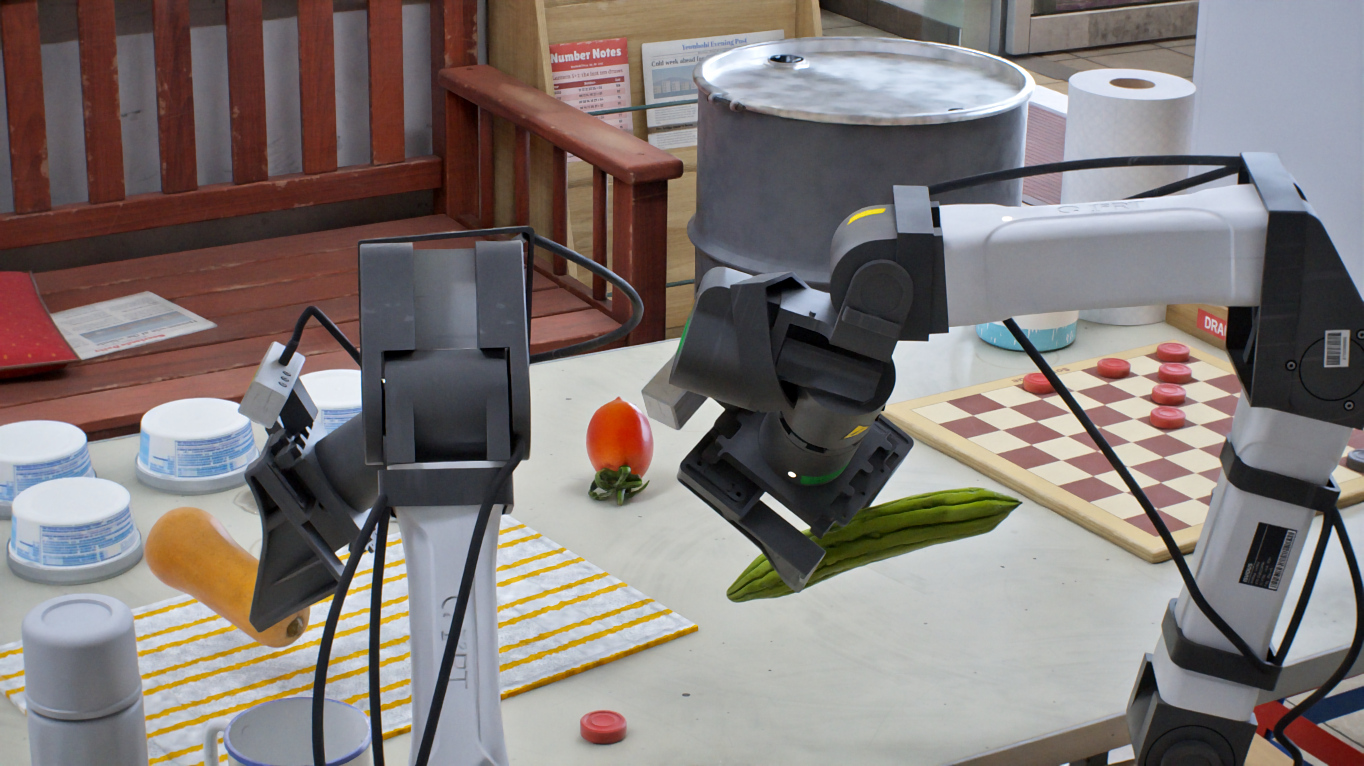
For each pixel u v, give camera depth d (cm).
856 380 138.1
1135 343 237.1
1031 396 220.3
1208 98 397.3
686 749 161.3
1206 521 142.9
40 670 137.4
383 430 133.6
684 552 190.3
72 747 138.6
